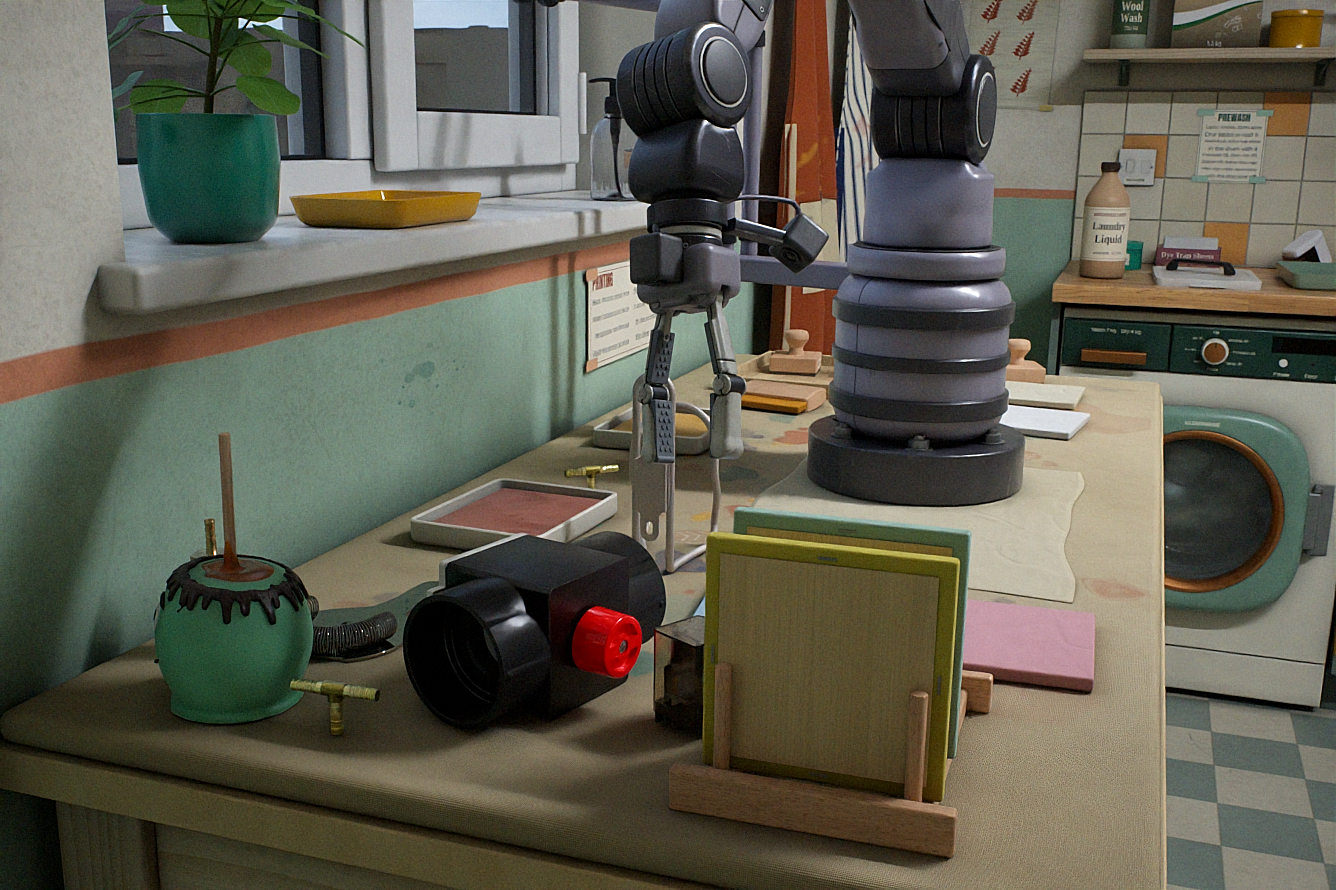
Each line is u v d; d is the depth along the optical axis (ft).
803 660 2.102
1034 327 11.400
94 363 2.666
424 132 4.749
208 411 3.008
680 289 2.430
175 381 2.896
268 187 3.165
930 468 3.883
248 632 2.396
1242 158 10.542
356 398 3.575
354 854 2.241
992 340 3.931
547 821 2.122
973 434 3.990
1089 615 2.955
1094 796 2.212
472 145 5.090
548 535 3.400
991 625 2.887
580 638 2.457
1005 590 3.203
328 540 3.510
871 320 3.912
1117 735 2.439
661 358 2.516
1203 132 10.595
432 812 2.184
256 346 3.150
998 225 11.316
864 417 4.004
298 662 2.483
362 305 3.561
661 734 2.420
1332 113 10.271
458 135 4.981
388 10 4.460
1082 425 4.995
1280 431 9.009
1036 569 3.348
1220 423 9.114
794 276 4.397
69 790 2.434
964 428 3.952
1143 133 10.749
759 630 2.115
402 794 2.206
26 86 2.444
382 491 3.743
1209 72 10.523
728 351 2.418
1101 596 3.177
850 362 4.007
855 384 4.013
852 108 8.306
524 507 3.698
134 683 2.612
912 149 3.916
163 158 3.046
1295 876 7.403
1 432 2.463
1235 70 10.459
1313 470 9.125
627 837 2.078
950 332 3.863
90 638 2.725
